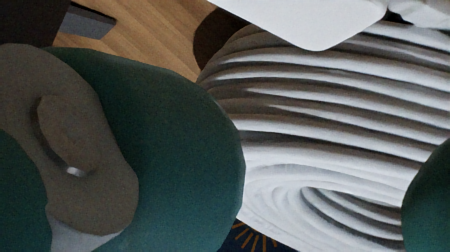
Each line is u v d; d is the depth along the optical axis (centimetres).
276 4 19.7
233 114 31.8
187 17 37.5
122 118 7.4
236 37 34.3
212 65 34.2
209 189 8.2
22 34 31.5
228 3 20.4
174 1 36.6
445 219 8.9
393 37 29.7
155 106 7.7
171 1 36.7
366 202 40.1
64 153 6.7
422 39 29.4
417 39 29.4
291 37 20.9
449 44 29.2
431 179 9.2
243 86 31.9
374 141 28.7
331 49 30.4
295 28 20.4
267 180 34.4
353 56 29.7
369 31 30.0
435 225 9.0
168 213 7.8
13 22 30.3
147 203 7.5
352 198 40.0
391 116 29.0
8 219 5.8
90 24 40.4
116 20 40.2
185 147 7.9
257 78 31.6
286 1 19.4
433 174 9.2
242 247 46.6
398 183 29.3
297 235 40.1
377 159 28.6
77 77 7.4
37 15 32.3
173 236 8.0
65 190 6.5
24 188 6.1
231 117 31.6
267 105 30.7
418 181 9.4
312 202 38.7
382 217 39.8
